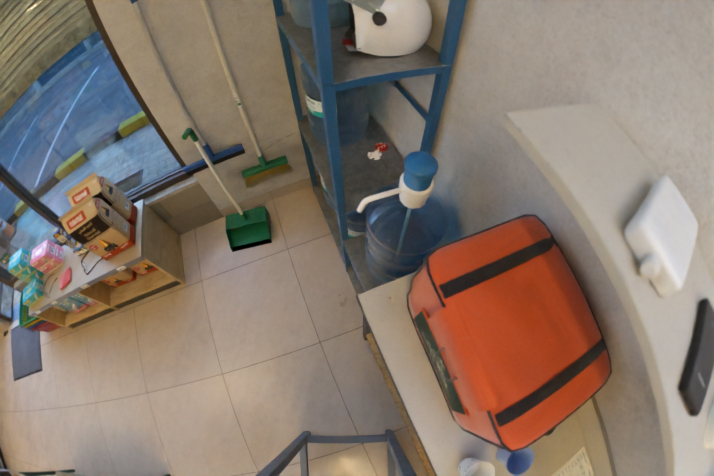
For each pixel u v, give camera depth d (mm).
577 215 230
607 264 206
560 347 379
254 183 1570
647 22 146
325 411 1300
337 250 1695
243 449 1185
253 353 1429
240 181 1601
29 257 973
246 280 1615
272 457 1175
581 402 337
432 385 600
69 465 873
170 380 1331
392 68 587
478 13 448
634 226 188
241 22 814
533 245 459
